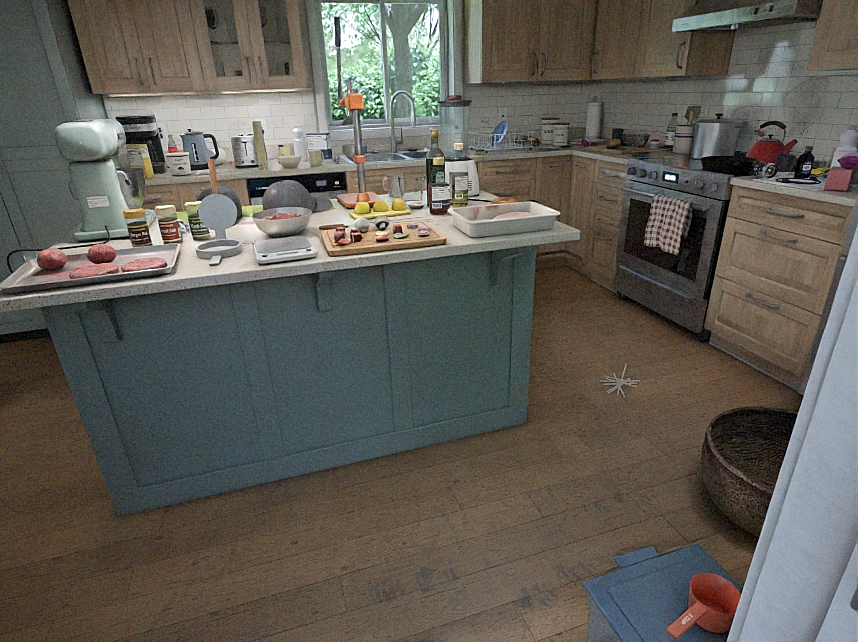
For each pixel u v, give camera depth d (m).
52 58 2.665
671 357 2.778
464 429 2.175
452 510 1.817
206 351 1.715
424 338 1.957
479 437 2.191
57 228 2.966
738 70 3.091
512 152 3.700
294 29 3.191
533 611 1.460
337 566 1.617
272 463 1.946
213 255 1.502
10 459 2.144
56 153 2.824
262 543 1.707
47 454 2.167
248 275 1.408
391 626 1.431
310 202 2.014
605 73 3.744
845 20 2.221
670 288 2.981
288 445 1.951
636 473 1.963
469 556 1.637
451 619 1.445
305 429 1.948
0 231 2.886
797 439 0.518
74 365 1.594
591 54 3.862
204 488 1.896
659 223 2.891
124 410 1.705
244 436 1.879
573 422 2.269
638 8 3.342
